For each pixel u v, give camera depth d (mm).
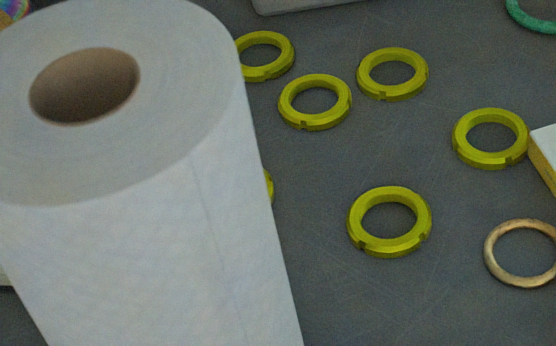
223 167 334
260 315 391
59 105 363
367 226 570
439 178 600
